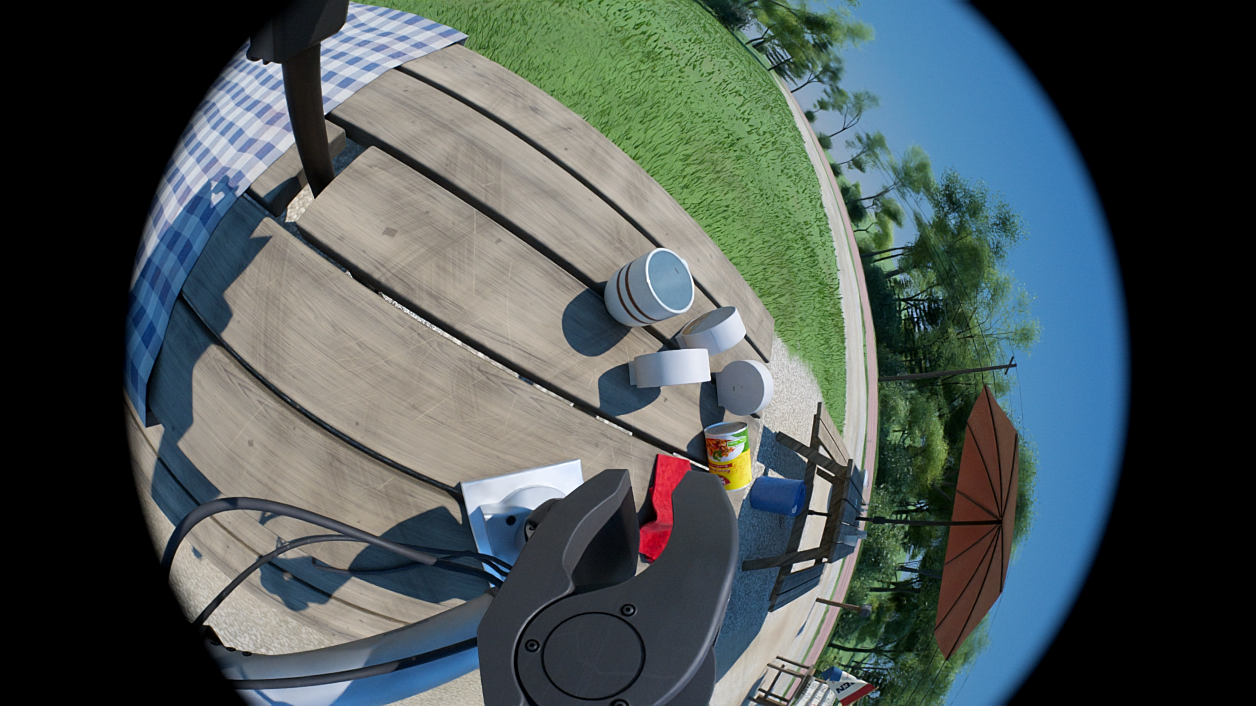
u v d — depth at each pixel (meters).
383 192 0.202
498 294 0.291
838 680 1.815
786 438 2.193
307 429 0.153
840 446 2.392
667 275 0.359
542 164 0.331
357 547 0.164
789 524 2.346
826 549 1.470
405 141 0.208
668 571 0.074
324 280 0.168
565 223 0.349
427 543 0.214
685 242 0.503
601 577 0.113
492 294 0.287
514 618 0.060
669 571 0.074
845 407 4.406
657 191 0.472
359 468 0.184
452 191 0.268
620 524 0.126
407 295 0.229
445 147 0.244
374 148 0.183
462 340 0.286
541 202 0.329
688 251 0.505
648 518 0.392
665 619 0.058
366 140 0.183
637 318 0.337
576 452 0.334
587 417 0.348
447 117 0.238
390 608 0.326
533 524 0.193
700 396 0.484
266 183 0.088
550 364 0.324
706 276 0.531
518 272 0.307
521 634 0.056
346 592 0.272
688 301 0.335
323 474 0.157
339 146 0.161
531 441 0.302
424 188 0.233
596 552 0.110
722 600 0.061
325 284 0.169
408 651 0.074
